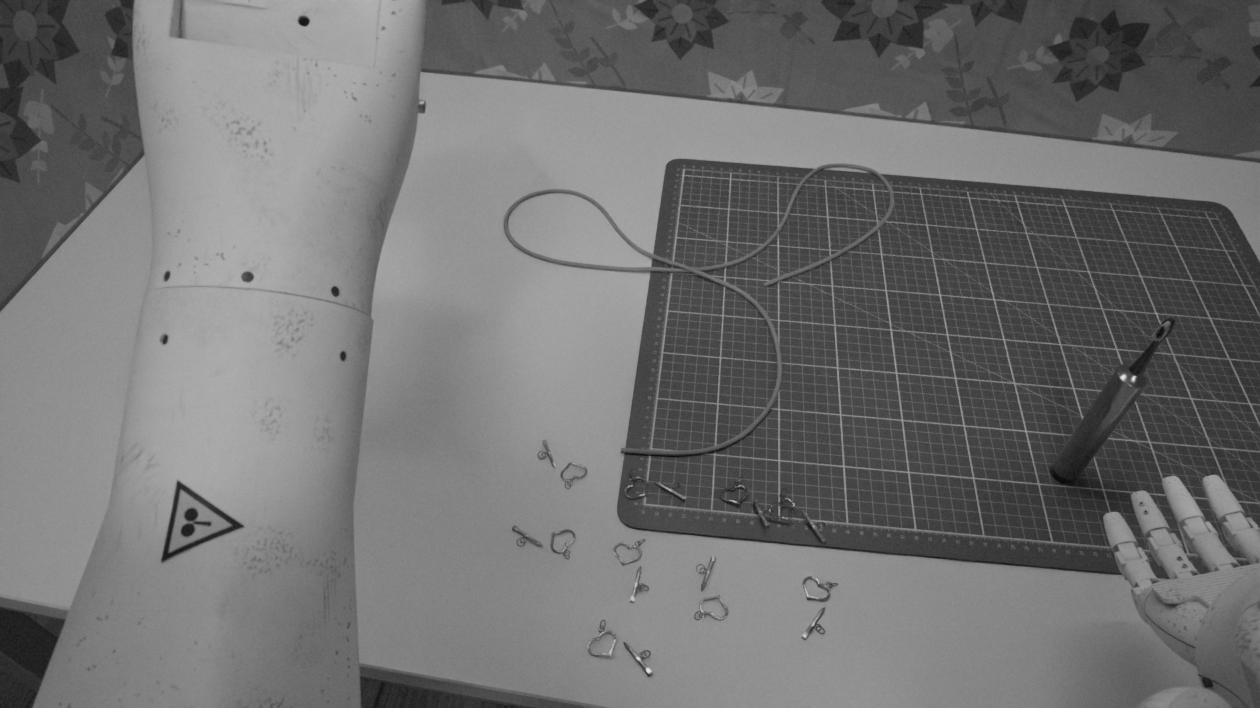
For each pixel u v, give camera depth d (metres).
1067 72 0.884
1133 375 0.545
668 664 0.542
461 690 0.542
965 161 0.911
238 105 0.281
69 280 0.767
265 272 0.277
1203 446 0.659
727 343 0.724
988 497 0.626
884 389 0.693
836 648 0.550
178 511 0.257
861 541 0.600
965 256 0.804
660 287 0.768
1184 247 0.819
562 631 0.555
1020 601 0.574
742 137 0.932
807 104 0.965
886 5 0.863
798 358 0.714
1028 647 0.552
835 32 0.894
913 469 0.641
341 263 0.296
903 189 0.871
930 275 0.785
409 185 0.866
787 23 0.896
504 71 0.996
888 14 0.870
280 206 0.283
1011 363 0.714
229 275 0.274
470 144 0.916
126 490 0.264
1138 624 0.563
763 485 0.630
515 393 0.688
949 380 0.701
